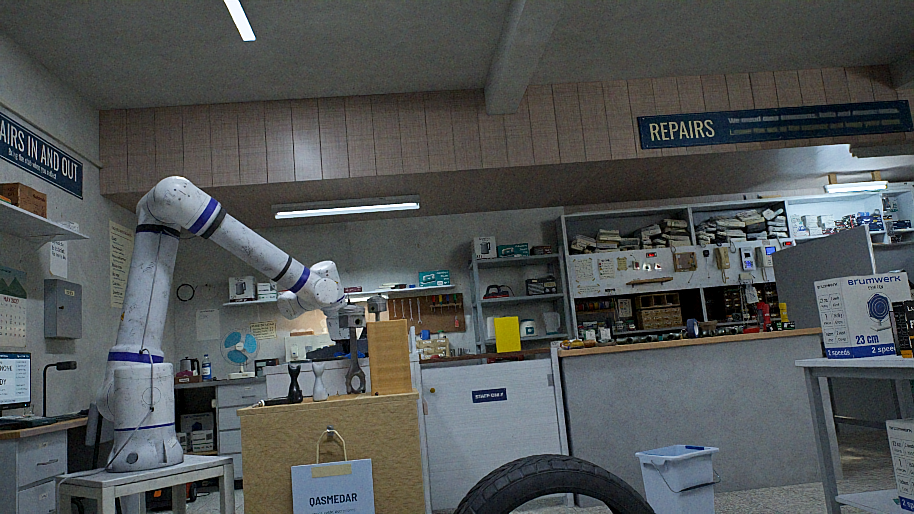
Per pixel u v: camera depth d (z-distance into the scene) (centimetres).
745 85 533.6
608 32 445.6
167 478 181.0
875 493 260.6
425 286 631.3
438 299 646.8
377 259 650.3
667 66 509.8
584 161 515.0
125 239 528.0
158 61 429.9
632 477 386.6
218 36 405.3
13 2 351.6
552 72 501.8
